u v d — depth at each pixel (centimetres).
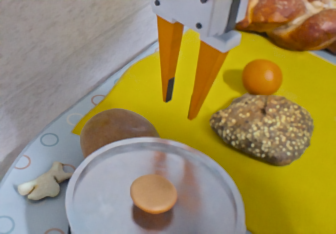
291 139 60.2
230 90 73.0
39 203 59.5
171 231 45.4
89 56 78.8
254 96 65.9
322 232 53.8
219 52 47.1
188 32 85.2
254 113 63.0
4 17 62.5
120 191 49.3
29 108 72.8
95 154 52.6
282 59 77.7
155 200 46.0
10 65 66.5
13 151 73.8
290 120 61.7
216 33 46.5
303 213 56.0
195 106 52.8
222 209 47.0
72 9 71.5
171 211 47.1
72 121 70.1
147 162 52.0
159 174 50.6
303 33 75.7
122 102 72.4
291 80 73.8
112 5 78.3
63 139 67.5
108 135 58.0
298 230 54.4
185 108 70.6
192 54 80.3
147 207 45.6
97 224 46.6
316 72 74.8
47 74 72.9
